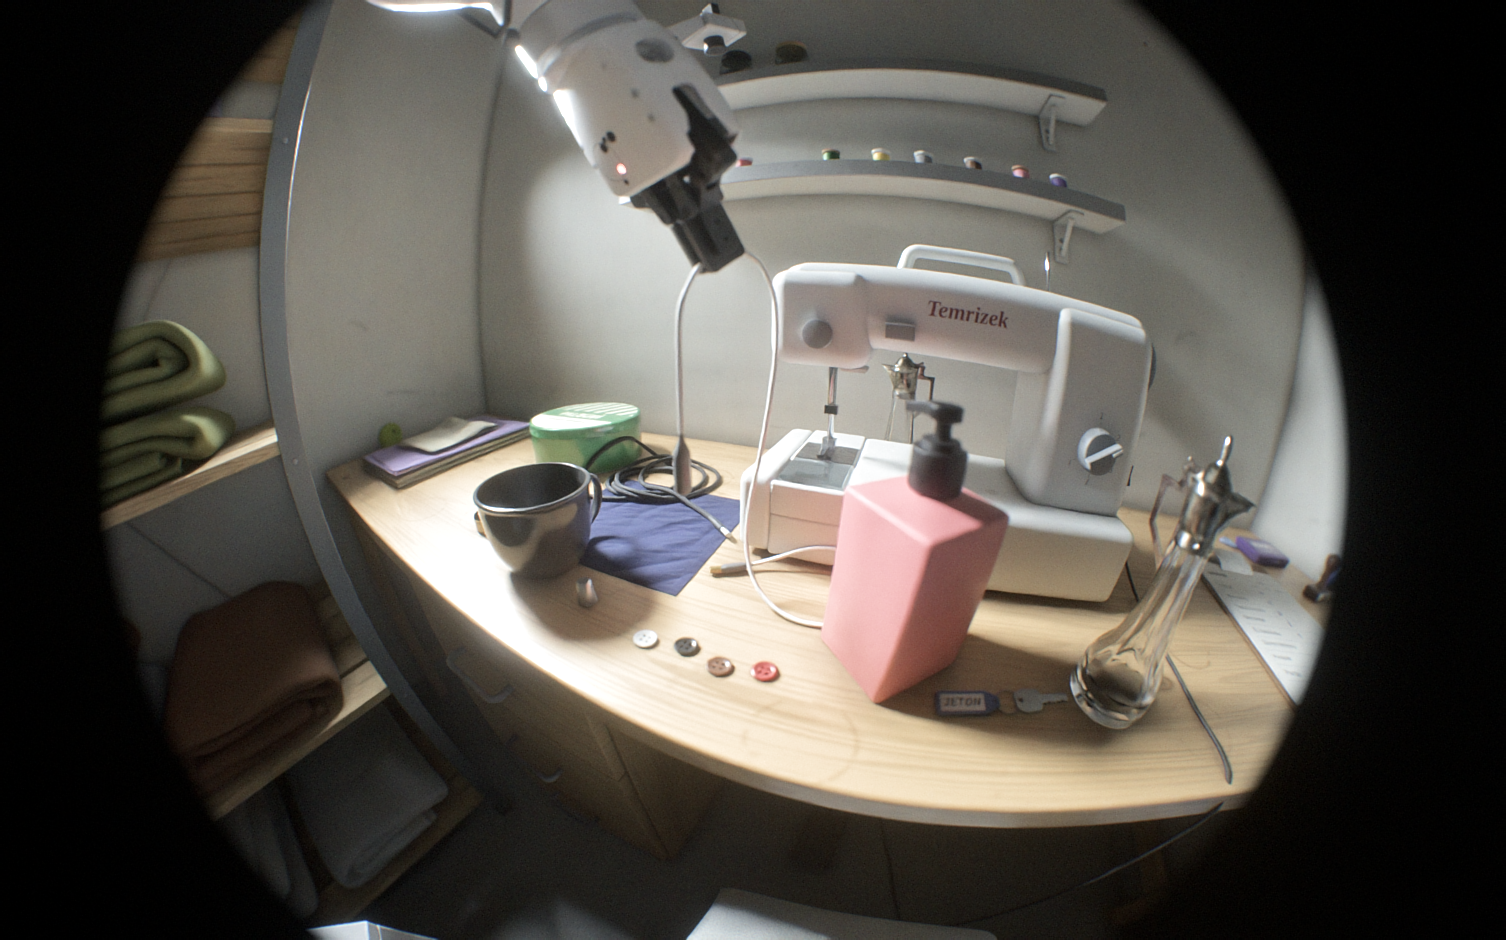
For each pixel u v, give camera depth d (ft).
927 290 0.920
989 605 0.942
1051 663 0.676
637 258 2.270
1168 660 0.498
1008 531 0.895
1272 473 0.715
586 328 2.604
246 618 0.984
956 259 0.986
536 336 2.838
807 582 1.133
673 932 1.172
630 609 1.015
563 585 1.095
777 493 1.168
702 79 0.449
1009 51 0.851
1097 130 0.831
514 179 2.460
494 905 1.088
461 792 1.679
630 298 2.384
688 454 0.872
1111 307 1.200
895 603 0.632
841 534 0.789
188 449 0.463
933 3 0.872
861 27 1.140
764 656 0.860
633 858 1.722
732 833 1.980
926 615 0.615
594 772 1.162
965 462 0.620
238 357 1.101
